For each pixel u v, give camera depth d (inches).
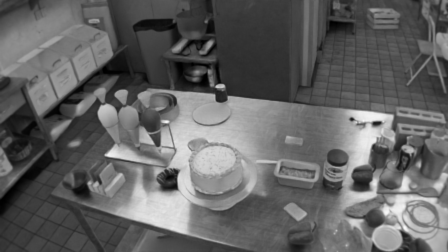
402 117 57.58
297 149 59.06
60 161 117.05
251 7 105.38
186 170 50.32
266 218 47.50
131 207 51.11
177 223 48.03
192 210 49.85
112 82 158.22
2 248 84.85
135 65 169.20
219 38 116.01
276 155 58.29
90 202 52.43
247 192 45.96
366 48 173.70
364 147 57.78
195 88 137.96
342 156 47.99
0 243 86.37
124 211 50.51
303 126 64.30
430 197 46.72
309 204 48.80
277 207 48.96
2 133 104.47
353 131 61.70
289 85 118.50
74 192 54.50
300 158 57.11
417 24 202.30
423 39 181.37
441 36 155.18
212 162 46.86
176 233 47.07
